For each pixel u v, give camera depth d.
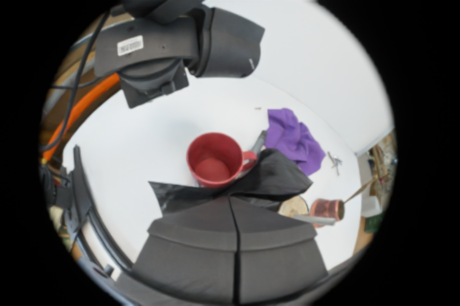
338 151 0.319
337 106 0.315
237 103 0.365
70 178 0.118
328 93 0.316
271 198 0.139
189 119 0.306
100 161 0.209
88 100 0.444
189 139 0.271
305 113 0.410
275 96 0.437
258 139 0.258
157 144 0.256
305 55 0.271
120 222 0.149
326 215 0.141
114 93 1.861
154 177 0.215
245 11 0.229
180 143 0.263
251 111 0.350
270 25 0.246
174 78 0.133
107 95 1.671
